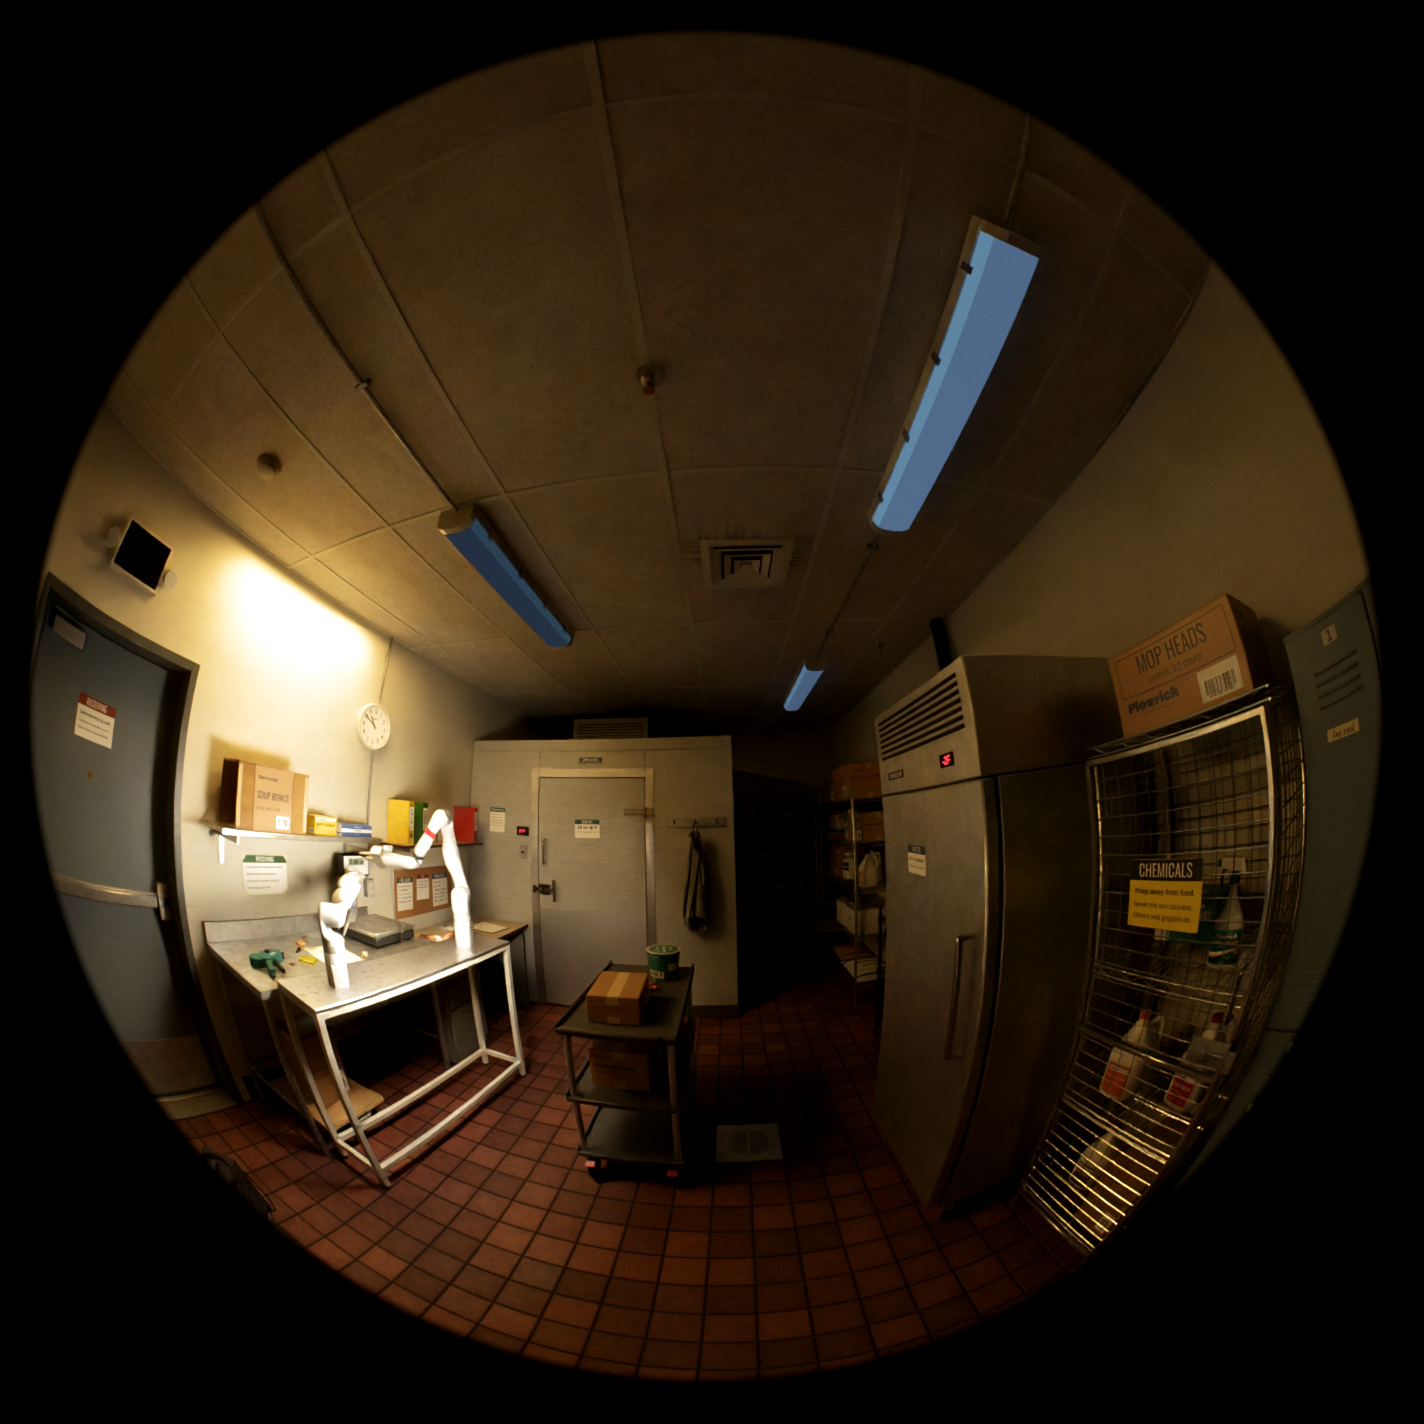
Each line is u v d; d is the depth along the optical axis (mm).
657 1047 1353
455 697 3160
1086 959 671
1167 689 570
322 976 901
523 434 1065
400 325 562
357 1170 431
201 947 590
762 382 944
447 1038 1674
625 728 4161
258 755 1231
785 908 4657
